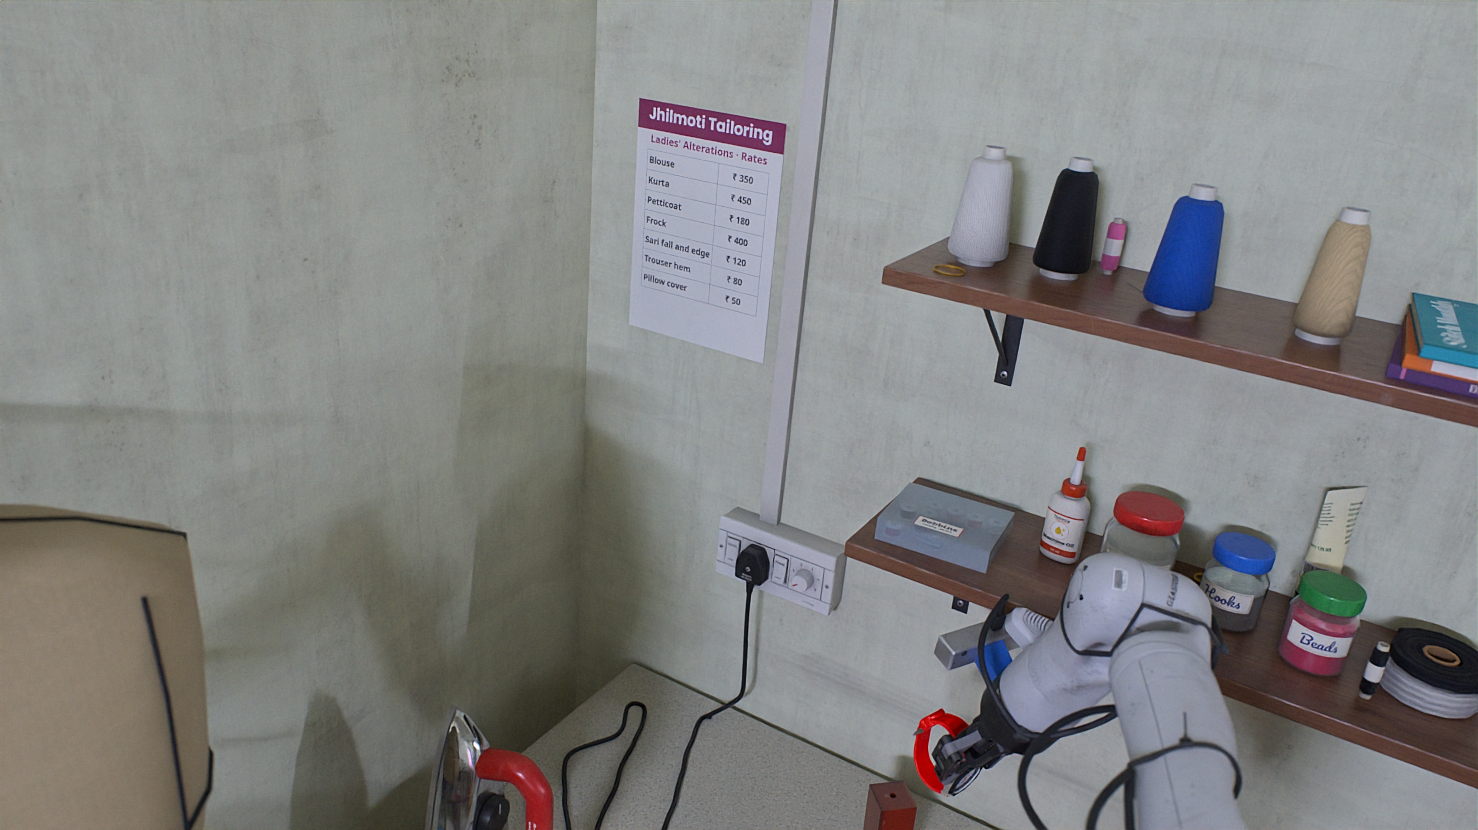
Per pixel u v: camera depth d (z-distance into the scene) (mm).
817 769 1475
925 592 1367
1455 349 829
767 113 1282
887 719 1458
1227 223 1062
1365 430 1053
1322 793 1182
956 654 1014
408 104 1147
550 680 1690
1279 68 1000
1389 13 946
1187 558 1181
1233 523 1145
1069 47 1088
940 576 1114
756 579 1418
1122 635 827
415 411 1279
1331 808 1182
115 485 980
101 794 596
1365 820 1167
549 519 1571
